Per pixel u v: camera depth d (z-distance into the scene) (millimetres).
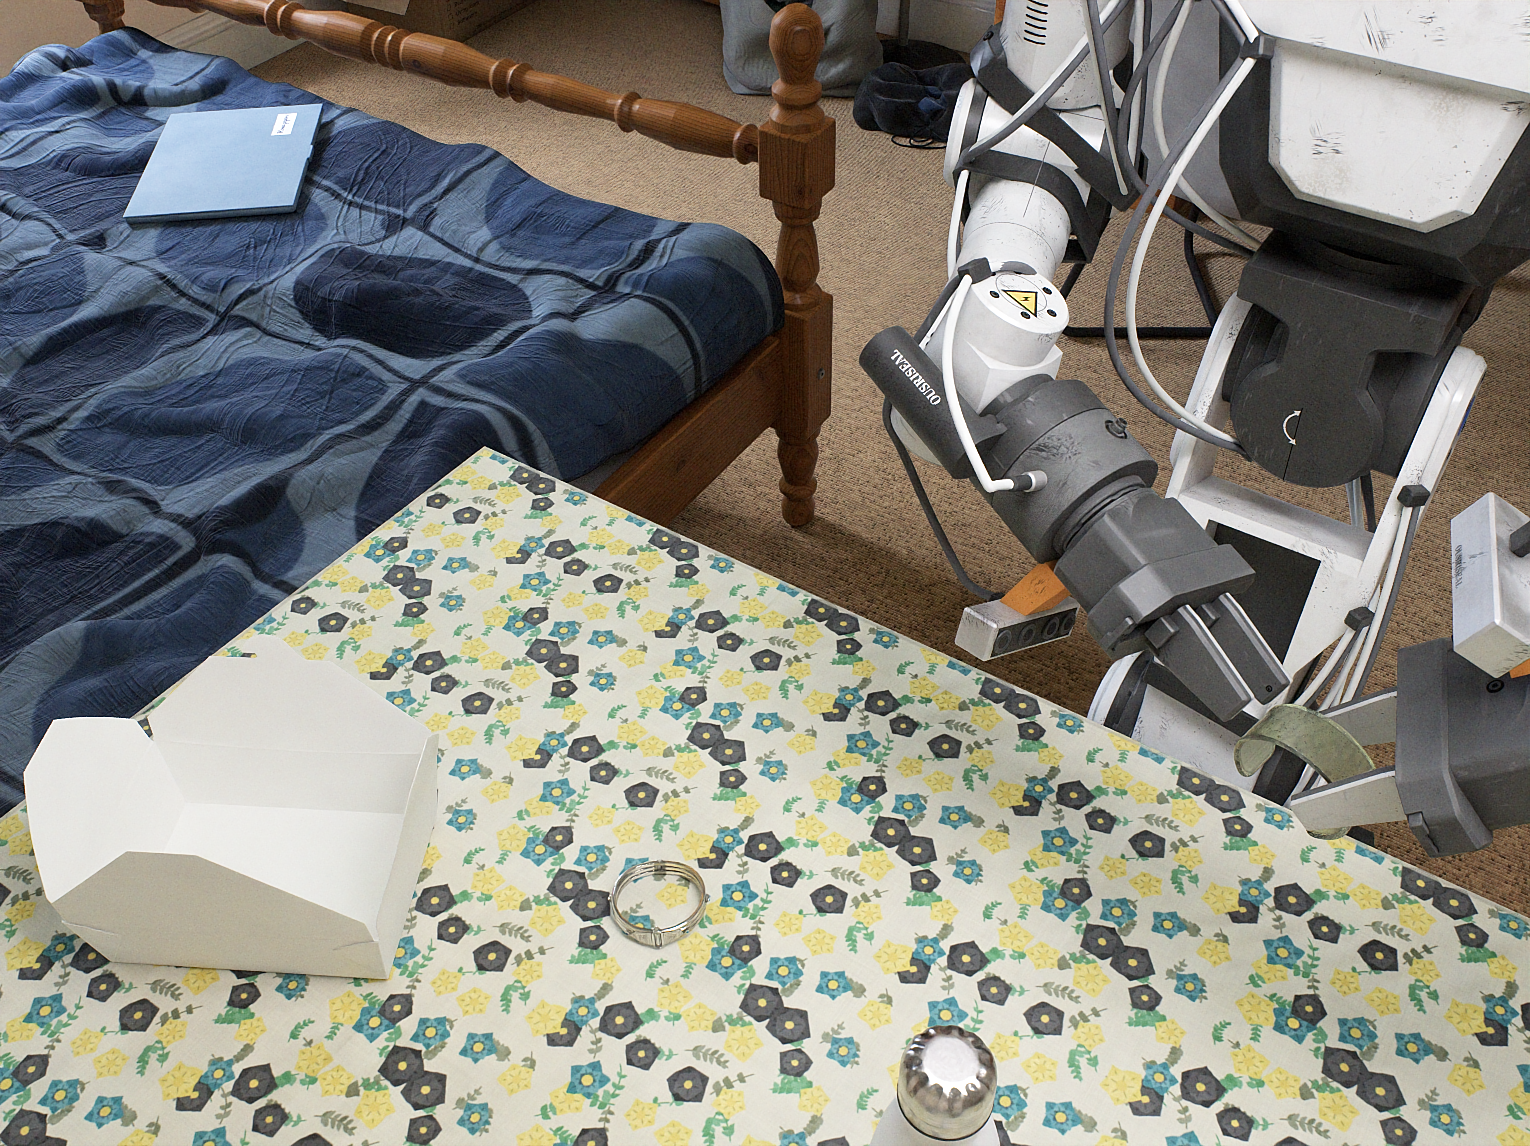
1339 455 965
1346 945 977
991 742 1117
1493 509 640
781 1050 931
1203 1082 907
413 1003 961
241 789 1074
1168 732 1145
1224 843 1042
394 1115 903
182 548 1532
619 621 1224
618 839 1057
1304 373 943
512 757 1117
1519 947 972
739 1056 928
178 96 2371
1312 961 969
